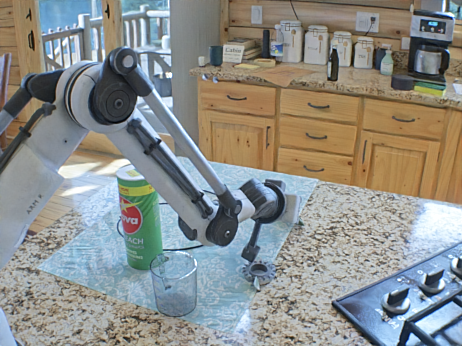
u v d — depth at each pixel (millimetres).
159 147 478
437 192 2082
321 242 843
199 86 2400
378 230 878
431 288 679
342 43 2396
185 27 2776
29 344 588
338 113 2137
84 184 3144
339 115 2139
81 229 884
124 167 730
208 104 2398
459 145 1963
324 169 2280
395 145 2082
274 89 2219
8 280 721
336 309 668
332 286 721
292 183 1077
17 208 383
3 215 375
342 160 2222
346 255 802
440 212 939
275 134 2336
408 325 562
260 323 644
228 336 620
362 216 931
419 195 2126
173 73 2946
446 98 1871
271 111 2272
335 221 914
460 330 595
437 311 638
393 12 2387
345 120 2136
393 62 2253
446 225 888
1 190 378
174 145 3157
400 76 1990
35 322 631
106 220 916
